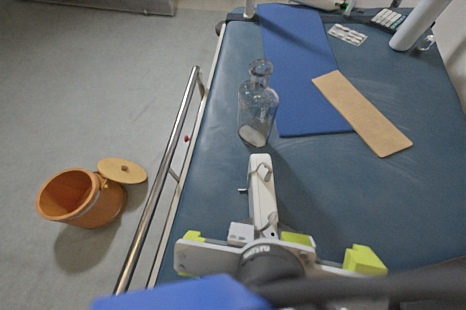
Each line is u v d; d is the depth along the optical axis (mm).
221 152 416
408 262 316
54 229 1125
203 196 373
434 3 429
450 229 335
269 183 276
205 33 1854
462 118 430
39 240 1104
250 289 70
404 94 460
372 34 553
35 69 1701
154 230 1094
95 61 1730
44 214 901
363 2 1325
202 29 1881
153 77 1629
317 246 329
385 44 533
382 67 499
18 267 1053
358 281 51
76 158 1318
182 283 75
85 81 1628
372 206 354
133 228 1105
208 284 75
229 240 167
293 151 408
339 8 592
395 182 372
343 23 581
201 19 1947
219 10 1998
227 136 432
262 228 232
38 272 1037
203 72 1635
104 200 1001
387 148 398
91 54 1770
